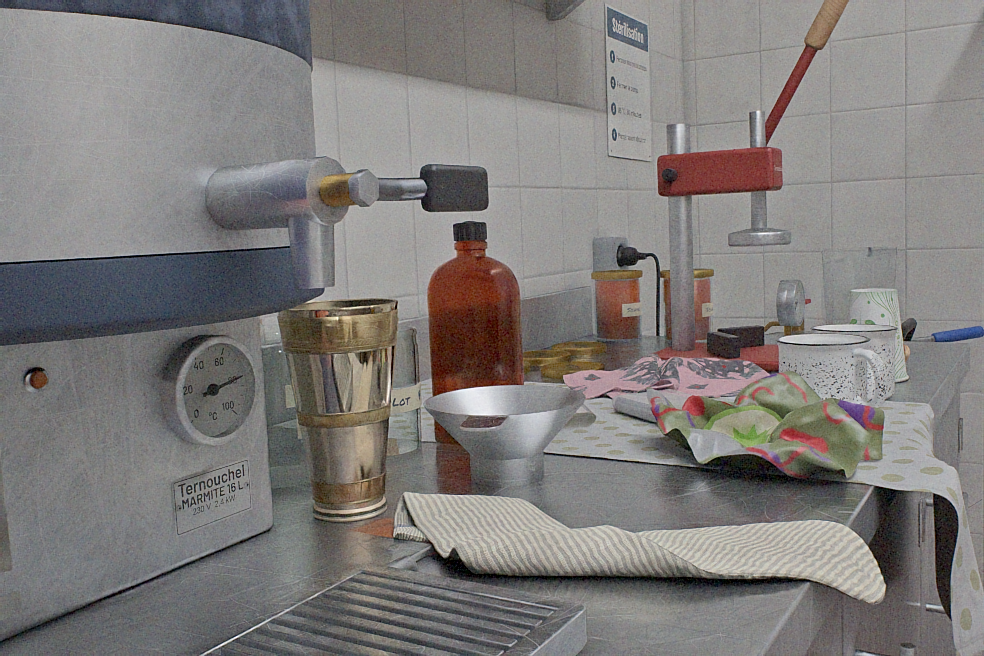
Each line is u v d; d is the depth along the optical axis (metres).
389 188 0.417
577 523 0.664
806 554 0.569
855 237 2.051
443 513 0.652
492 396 0.849
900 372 1.147
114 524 0.548
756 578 0.539
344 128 1.177
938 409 1.085
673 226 1.379
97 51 0.394
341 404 0.675
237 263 0.447
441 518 0.646
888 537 0.873
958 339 1.865
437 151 1.352
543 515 0.656
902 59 1.966
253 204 0.417
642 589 0.541
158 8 0.409
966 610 0.716
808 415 0.769
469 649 0.426
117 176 0.401
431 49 1.336
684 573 0.544
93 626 0.509
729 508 0.683
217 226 0.437
